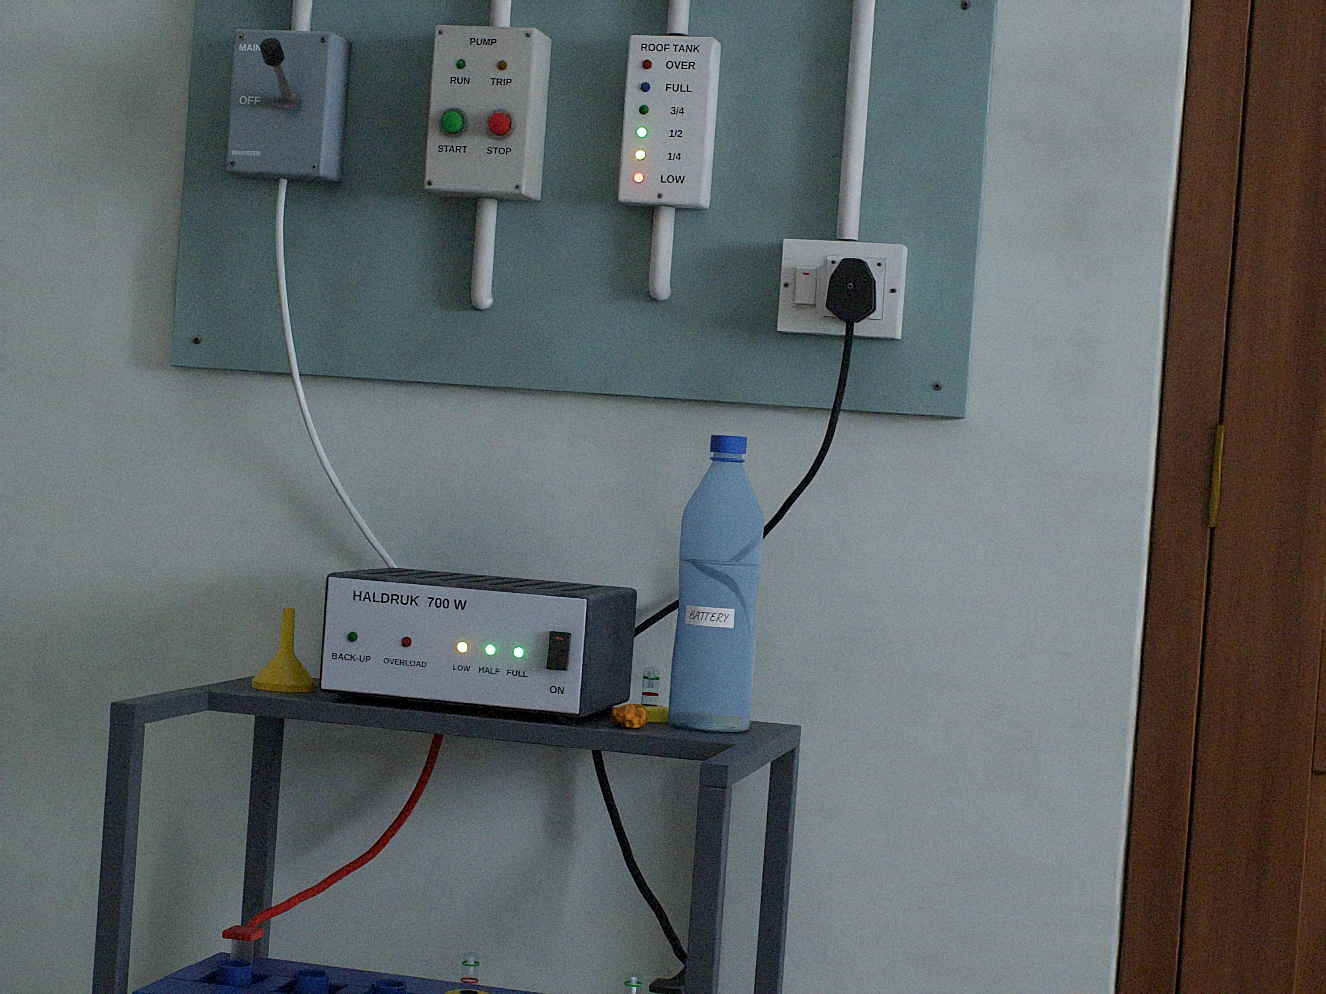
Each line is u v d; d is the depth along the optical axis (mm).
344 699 2276
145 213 2558
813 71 2365
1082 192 2322
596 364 2419
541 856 2455
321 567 2511
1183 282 2300
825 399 2363
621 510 2434
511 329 2440
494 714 2262
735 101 2384
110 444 2569
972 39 2327
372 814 2498
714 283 2389
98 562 2572
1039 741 2333
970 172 2328
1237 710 2292
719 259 2388
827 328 2328
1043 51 2330
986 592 2345
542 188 2432
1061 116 2326
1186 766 2300
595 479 2440
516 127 2375
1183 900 2341
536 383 2434
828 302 2300
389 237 2471
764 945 2343
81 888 2578
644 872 2429
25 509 2593
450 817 2478
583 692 2211
